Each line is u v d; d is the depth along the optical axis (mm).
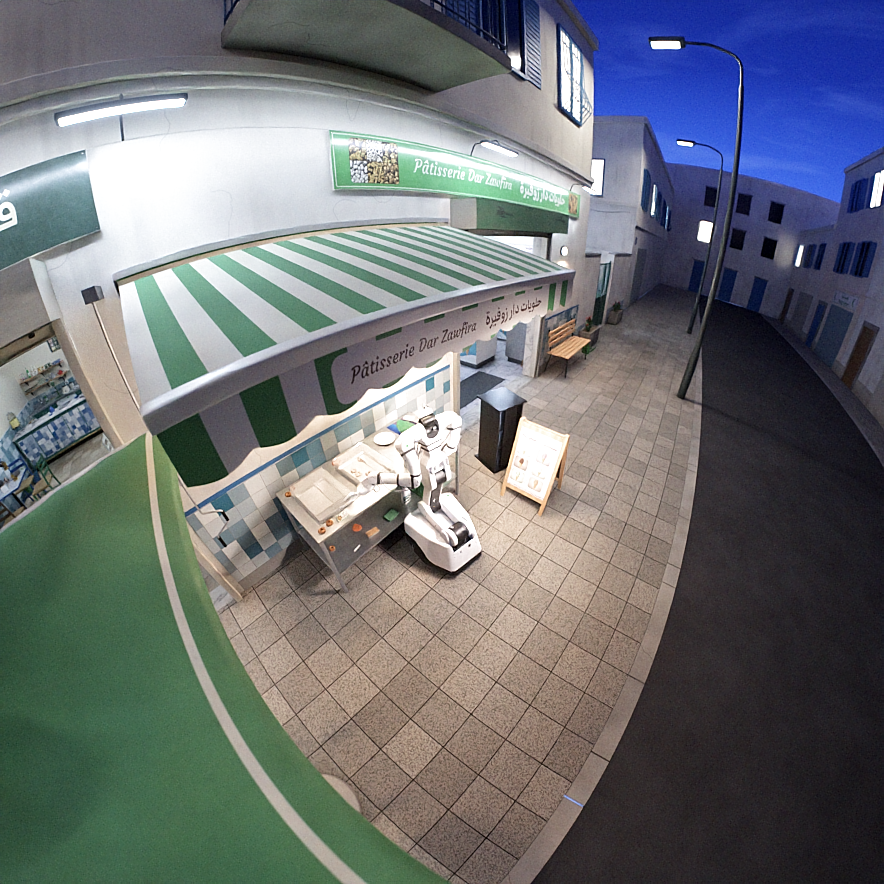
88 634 322
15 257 591
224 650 480
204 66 785
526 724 1655
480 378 5800
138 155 863
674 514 3043
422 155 2154
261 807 243
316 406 898
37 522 342
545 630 2221
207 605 546
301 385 834
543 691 1833
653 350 7276
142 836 123
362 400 2869
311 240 1603
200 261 1240
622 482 3517
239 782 268
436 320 1161
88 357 1096
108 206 880
